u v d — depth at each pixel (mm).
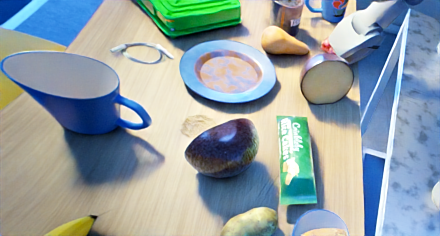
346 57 906
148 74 735
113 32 765
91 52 721
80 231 518
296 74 882
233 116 748
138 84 713
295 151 672
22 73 558
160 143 658
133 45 763
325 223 597
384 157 1854
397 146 850
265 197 669
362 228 701
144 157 633
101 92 631
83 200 566
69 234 510
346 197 729
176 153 658
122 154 623
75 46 718
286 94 833
